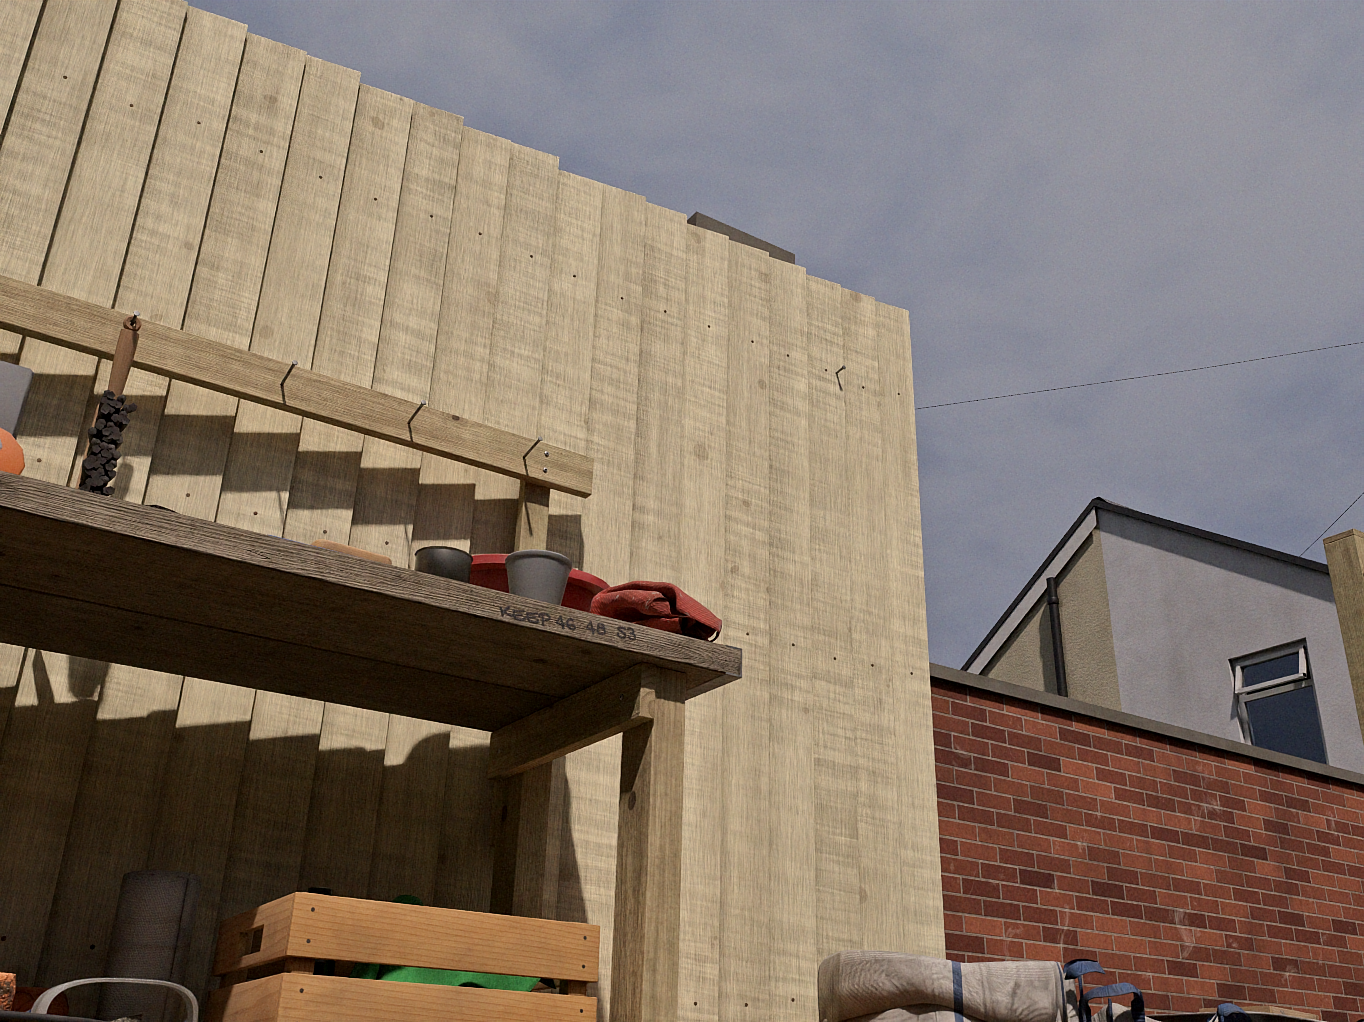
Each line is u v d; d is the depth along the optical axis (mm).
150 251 1941
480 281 2258
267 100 2146
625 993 1471
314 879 1760
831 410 2641
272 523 1892
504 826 1848
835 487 2569
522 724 1830
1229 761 6542
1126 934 5696
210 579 1373
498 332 2251
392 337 2126
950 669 5620
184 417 1882
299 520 1927
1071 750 5911
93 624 1518
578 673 1640
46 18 1981
